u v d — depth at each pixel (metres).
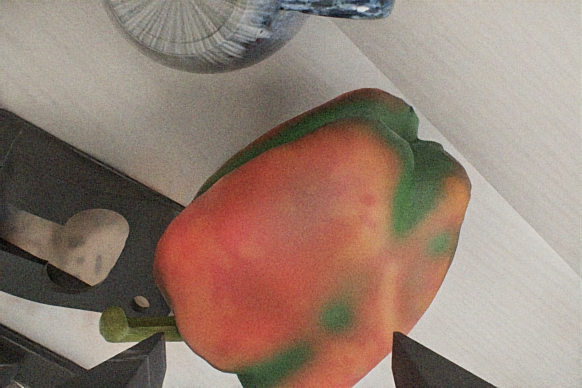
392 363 0.232
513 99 0.296
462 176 0.264
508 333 0.326
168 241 0.264
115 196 0.308
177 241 0.260
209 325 0.251
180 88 0.308
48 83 0.314
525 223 0.310
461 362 0.332
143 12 0.246
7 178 0.302
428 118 0.302
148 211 0.317
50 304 0.324
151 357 0.218
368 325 0.255
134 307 0.336
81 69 0.310
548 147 0.300
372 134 0.252
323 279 0.248
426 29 0.291
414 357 0.213
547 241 0.312
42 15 0.305
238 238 0.249
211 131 0.312
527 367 0.329
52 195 0.302
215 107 0.309
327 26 0.295
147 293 0.332
